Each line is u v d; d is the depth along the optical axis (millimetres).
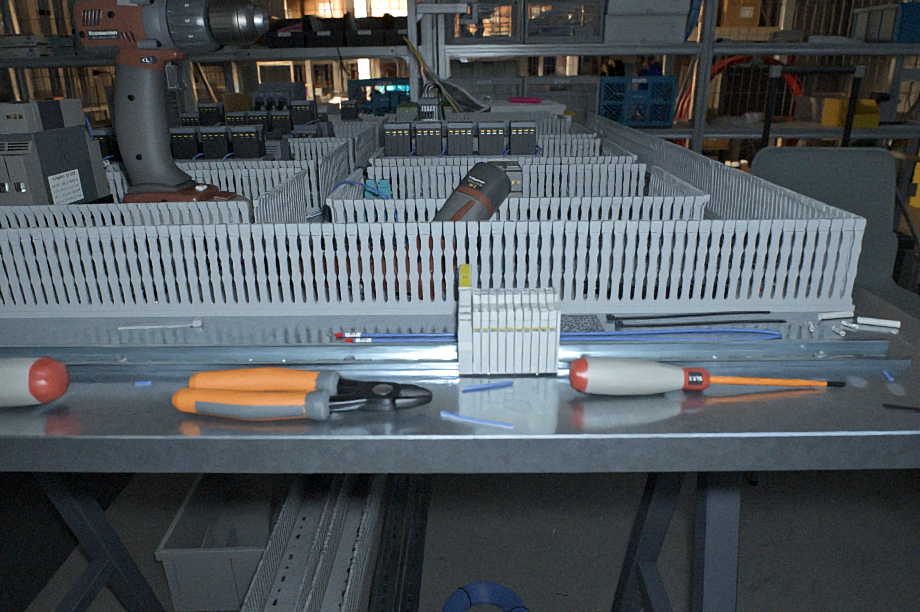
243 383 406
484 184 574
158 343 496
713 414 384
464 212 564
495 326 423
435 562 1474
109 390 423
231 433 372
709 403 396
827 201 1894
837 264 526
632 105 3031
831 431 363
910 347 468
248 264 533
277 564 1045
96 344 477
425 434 368
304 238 525
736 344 464
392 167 813
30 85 3460
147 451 373
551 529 1573
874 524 1561
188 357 469
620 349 467
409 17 2716
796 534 1536
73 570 1456
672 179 713
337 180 1023
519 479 1767
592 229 518
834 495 1672
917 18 2751
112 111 2965
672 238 626
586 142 1092
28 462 377
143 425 381
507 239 522
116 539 1091
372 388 394
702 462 370
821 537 1524
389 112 2943
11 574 1437
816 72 2570
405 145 907
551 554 1492
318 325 526
